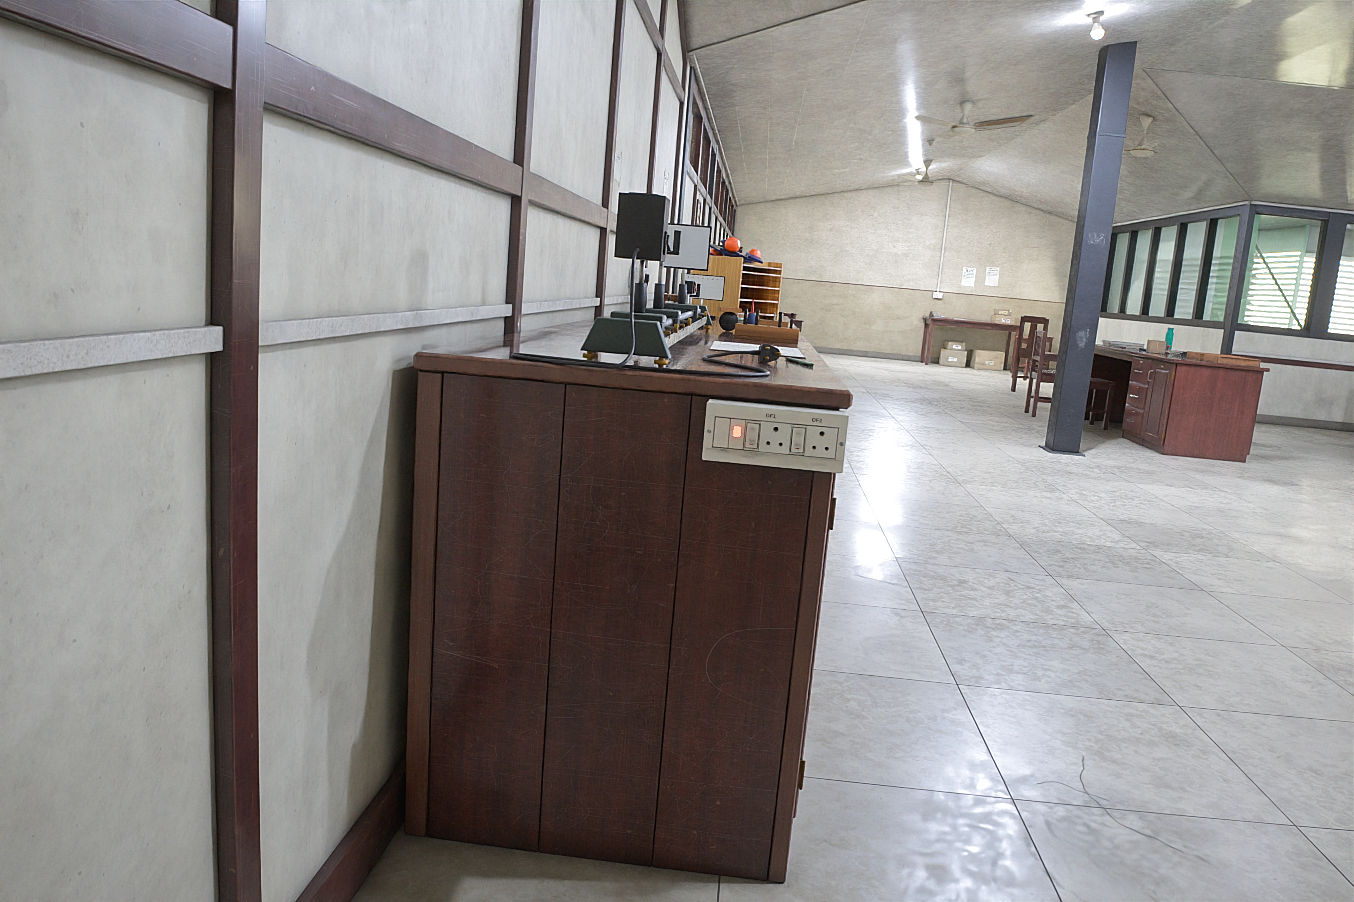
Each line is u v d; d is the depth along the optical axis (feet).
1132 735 7.681
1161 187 36.534
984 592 11.273
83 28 2.416
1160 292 42.682
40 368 2.427
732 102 23.302
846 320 52.438
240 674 3.564
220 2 3.100
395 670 5.515
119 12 2.546
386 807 5.346
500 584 5.240
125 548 2.936
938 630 9.838
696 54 18.165
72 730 2.749
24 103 2.336
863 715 7.695
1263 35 20.687
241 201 3.261
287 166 3.713
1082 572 12.487
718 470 5.033
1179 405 23.988
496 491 5.154
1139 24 19.678
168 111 2.928
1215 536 15.269
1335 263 33.824
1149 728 7.836
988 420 28.342
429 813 5.514
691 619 5.181
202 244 3.195
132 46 2.617
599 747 5.352
